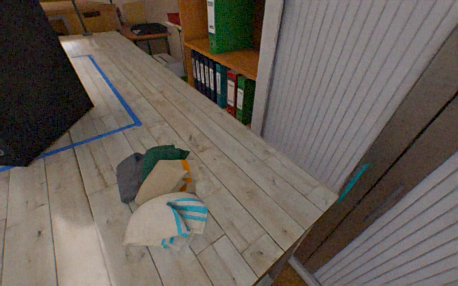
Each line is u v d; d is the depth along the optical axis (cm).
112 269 31.2
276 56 62.9
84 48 114.3
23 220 36.6
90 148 51.7
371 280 69.8
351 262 74.2
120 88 78.0
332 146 60.1
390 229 56.0
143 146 53.0
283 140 76.6
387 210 54.5
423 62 36.9
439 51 34.8
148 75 88.5
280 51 61.1
